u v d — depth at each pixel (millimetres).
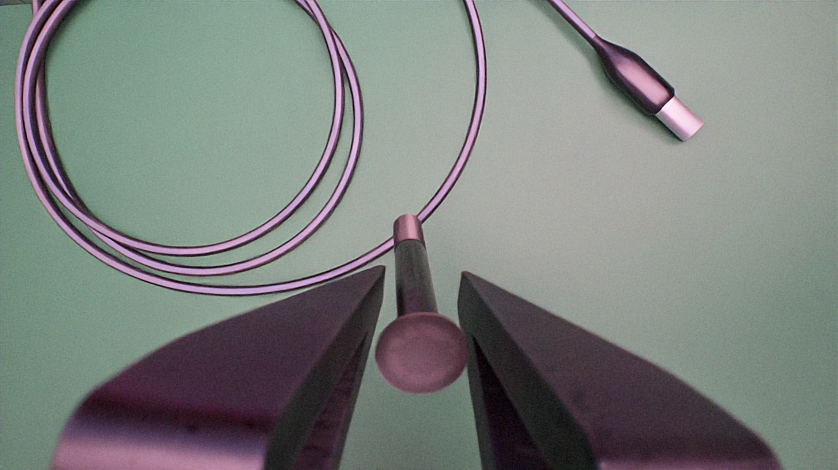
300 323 82
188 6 218
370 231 208
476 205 206
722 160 202
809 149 201
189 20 218
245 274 209
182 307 209
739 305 198
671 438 57
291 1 216
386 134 210
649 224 202
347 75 209
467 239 205
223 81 215
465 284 122
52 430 209
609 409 63
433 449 200
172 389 58
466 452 199
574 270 202
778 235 199
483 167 207
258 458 52
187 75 216
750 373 196
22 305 213
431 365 101
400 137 210
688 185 202
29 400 210
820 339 196
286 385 62
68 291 212
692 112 196
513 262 204
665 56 206
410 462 200
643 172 204
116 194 214
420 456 200
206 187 212
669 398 66
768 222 200
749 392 196
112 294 211
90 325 211
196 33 217
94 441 52
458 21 212
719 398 196
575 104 207
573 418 60
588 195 204
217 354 67
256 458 52
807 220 199
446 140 209
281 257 209
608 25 208
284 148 212
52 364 210
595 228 203
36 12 215
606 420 60
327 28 207
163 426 53
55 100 219
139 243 207
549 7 210
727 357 197
